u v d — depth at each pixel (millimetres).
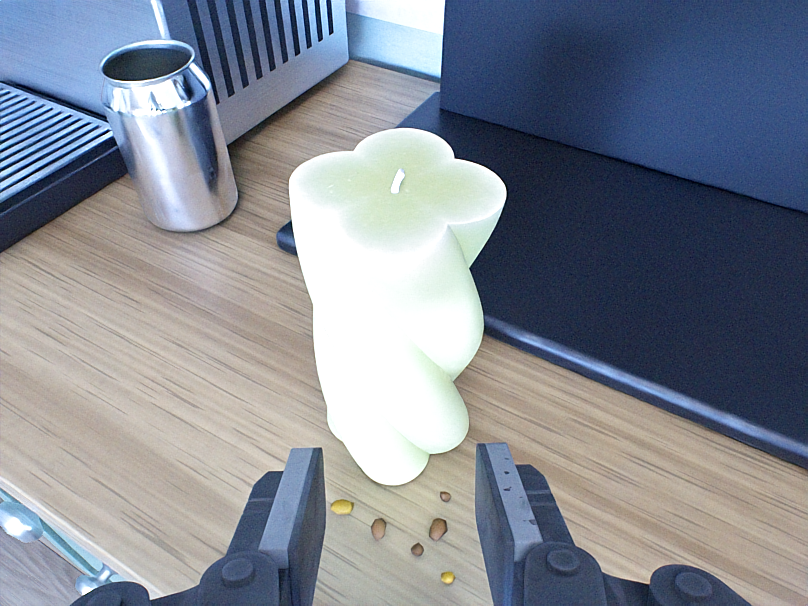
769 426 293
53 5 417
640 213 412
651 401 314
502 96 471
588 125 451
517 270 369
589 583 90
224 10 416
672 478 290
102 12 396
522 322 339
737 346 329
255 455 295
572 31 412
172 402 316
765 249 387
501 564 105
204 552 262
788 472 293
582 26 407
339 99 552
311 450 131
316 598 249
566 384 328
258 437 302
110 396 318
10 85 509
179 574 255
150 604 88
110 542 264
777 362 321
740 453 300
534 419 312
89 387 322
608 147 454
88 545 268
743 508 280
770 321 342
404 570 258
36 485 282
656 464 295
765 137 394
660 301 352
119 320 356
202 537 266
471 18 443
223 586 90
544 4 410
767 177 410
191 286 377
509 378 331
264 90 483
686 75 394
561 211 412
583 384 329
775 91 374
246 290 376
